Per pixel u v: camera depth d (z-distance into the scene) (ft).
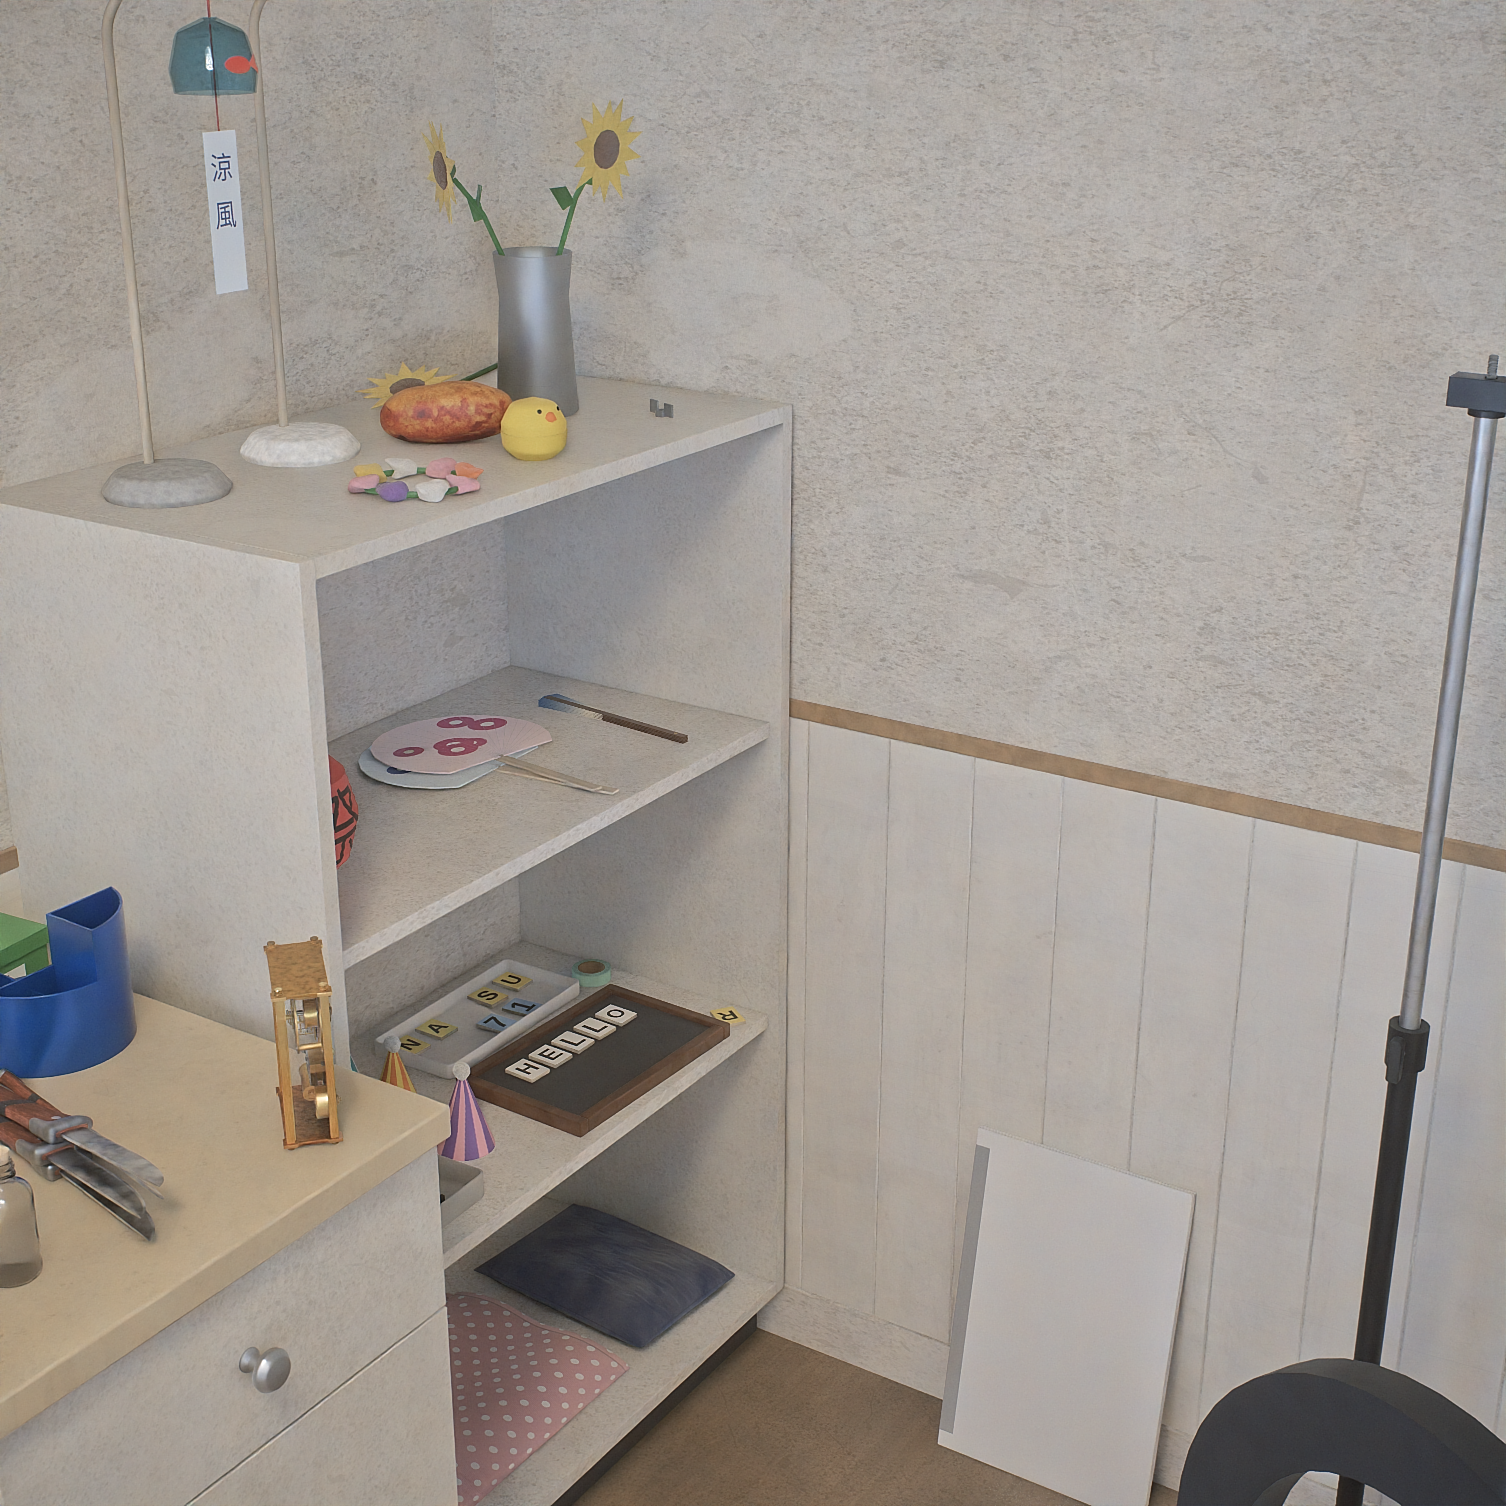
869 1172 8.448
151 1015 6.185
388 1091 5.781
